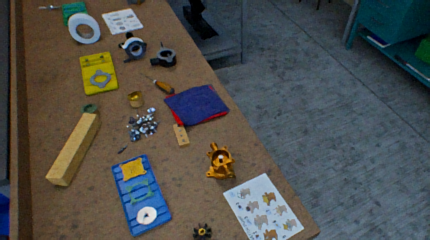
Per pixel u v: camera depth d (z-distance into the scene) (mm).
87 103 1014
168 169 857
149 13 1436
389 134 2219
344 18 3363
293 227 762
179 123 938
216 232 743
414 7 2222
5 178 811
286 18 3288
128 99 987
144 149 899
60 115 971
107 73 1104
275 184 844
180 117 959
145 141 919
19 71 1040
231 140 941
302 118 2277
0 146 877
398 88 2585
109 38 1278
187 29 2675
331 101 2424
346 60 2819
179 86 1096
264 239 738
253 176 858
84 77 1091
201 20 2557
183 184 828
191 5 2500
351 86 2566
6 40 1225
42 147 883
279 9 3430
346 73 2684
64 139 907
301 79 2590
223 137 947
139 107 1014
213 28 2709
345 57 2851
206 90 1079
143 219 742
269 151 2051
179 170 857
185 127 966
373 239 1679
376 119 2316
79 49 1214
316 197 1836
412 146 2154
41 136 910
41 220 738
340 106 2390
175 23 1387
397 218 1772
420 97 2522
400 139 2192
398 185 1926
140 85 1088
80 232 724
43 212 752
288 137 2144
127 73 1130
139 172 828
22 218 696
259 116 2266
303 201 1814
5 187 856
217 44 2541
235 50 2531
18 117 886
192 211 776
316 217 1749
